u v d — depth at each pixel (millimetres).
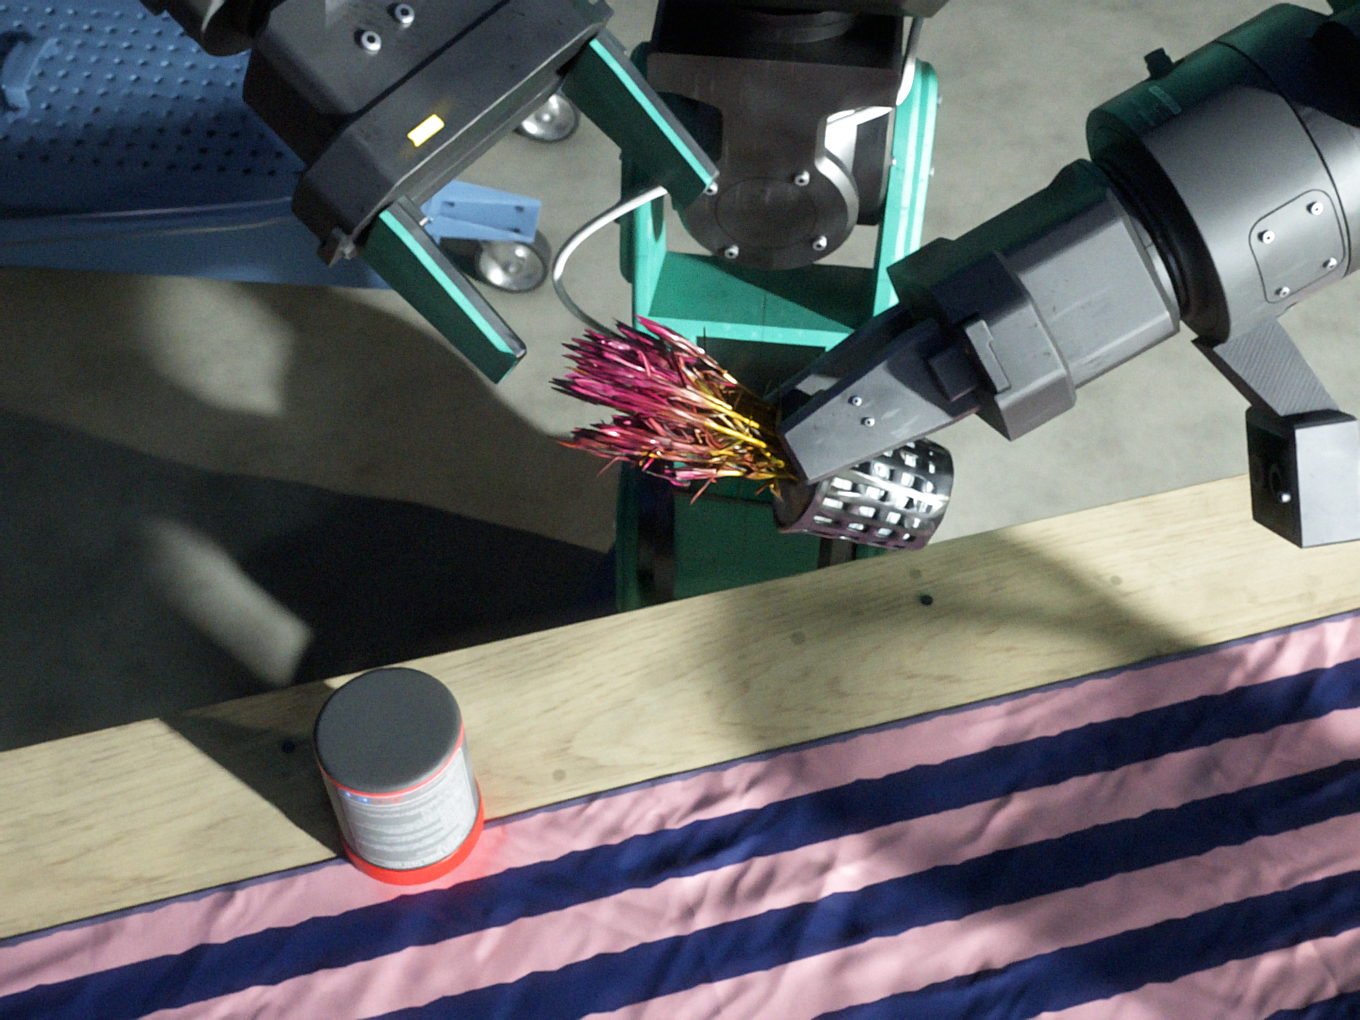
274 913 818
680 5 824
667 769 871
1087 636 926
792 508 528
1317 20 482
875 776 868
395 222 480
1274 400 518
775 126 837
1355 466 515
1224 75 485
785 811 855
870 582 950
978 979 798
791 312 971
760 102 824
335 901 822
